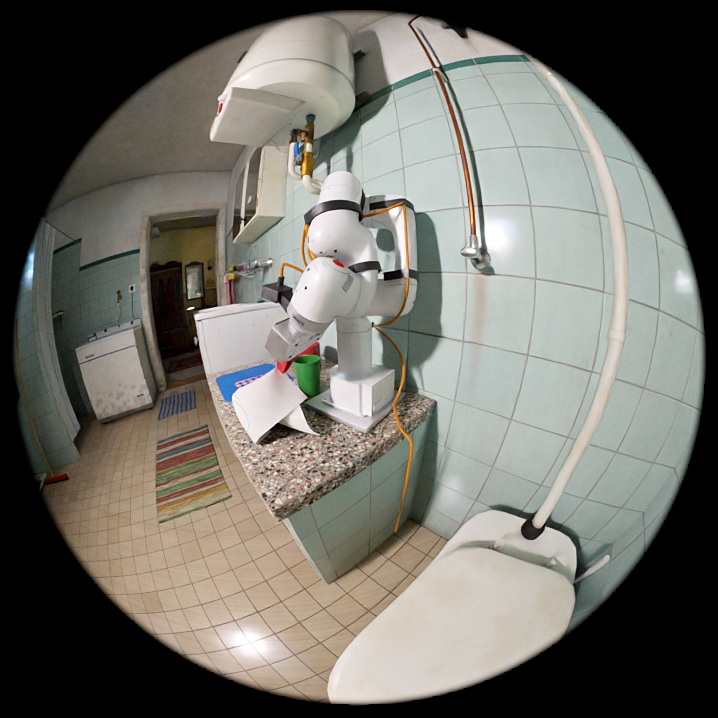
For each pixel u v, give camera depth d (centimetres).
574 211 18.6
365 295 32.3
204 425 130.8
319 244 30.0
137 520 42.1
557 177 17.8
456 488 53.6
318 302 29.6
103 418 95.6
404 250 37.5
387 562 53.4
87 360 80.4
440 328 48.7
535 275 29.8
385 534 60.4
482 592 15.8
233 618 22.1
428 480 61.4
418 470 61.0
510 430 39.7
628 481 13.3
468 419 47.8
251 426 37.0
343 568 46.9
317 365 55.2
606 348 20.9
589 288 21.8
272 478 29.8
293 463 33.6
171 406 150.5
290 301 33.0
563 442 29.6
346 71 20.8
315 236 29.4
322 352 88.1
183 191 136.1
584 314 23.7
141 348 137.5
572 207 18.6
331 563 40.8
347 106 33.8
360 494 40.3
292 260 90.3
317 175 64.8
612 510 14.8
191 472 85.9
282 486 28.4
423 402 52.8
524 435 37.1
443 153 32.7
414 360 56.4
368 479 40.8
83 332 88.9
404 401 53.9
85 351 77.8
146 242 127.9
